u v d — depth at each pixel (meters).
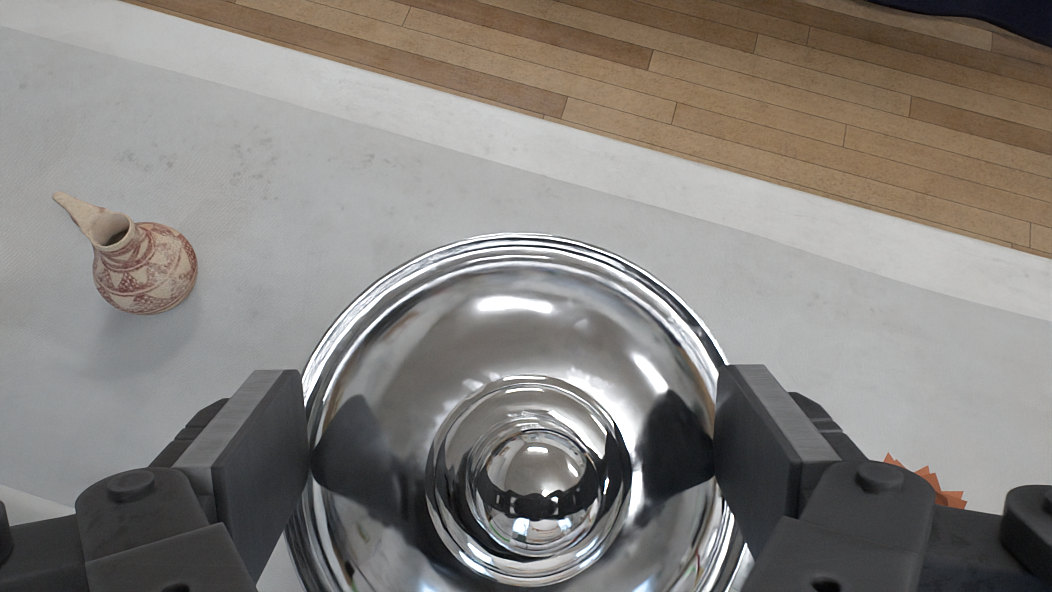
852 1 1.692
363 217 0.554
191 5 1.575
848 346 0.538
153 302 0.489
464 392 0.133
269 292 0.534
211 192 0.557
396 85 0.612
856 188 1.499
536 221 0.560
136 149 0.566
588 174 0.591
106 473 0.480
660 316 0.149
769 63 1.609
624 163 0.597
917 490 0.092
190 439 0.118
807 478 0.101
